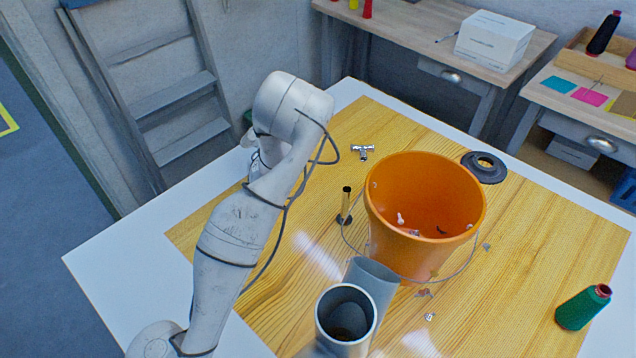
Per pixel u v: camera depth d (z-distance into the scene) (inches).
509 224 42.60
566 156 60.43
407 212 40.58
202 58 64.74
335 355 25.61
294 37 78.46
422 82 86.64
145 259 39.87
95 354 59.70
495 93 56.81
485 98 57.83
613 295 36.84
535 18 63.09
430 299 36.63
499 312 35.71
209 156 78.54
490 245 40.74
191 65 63.87
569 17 59.54
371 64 94.76
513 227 42.32
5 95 107.79
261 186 20.38
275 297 36.86
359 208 44.28
